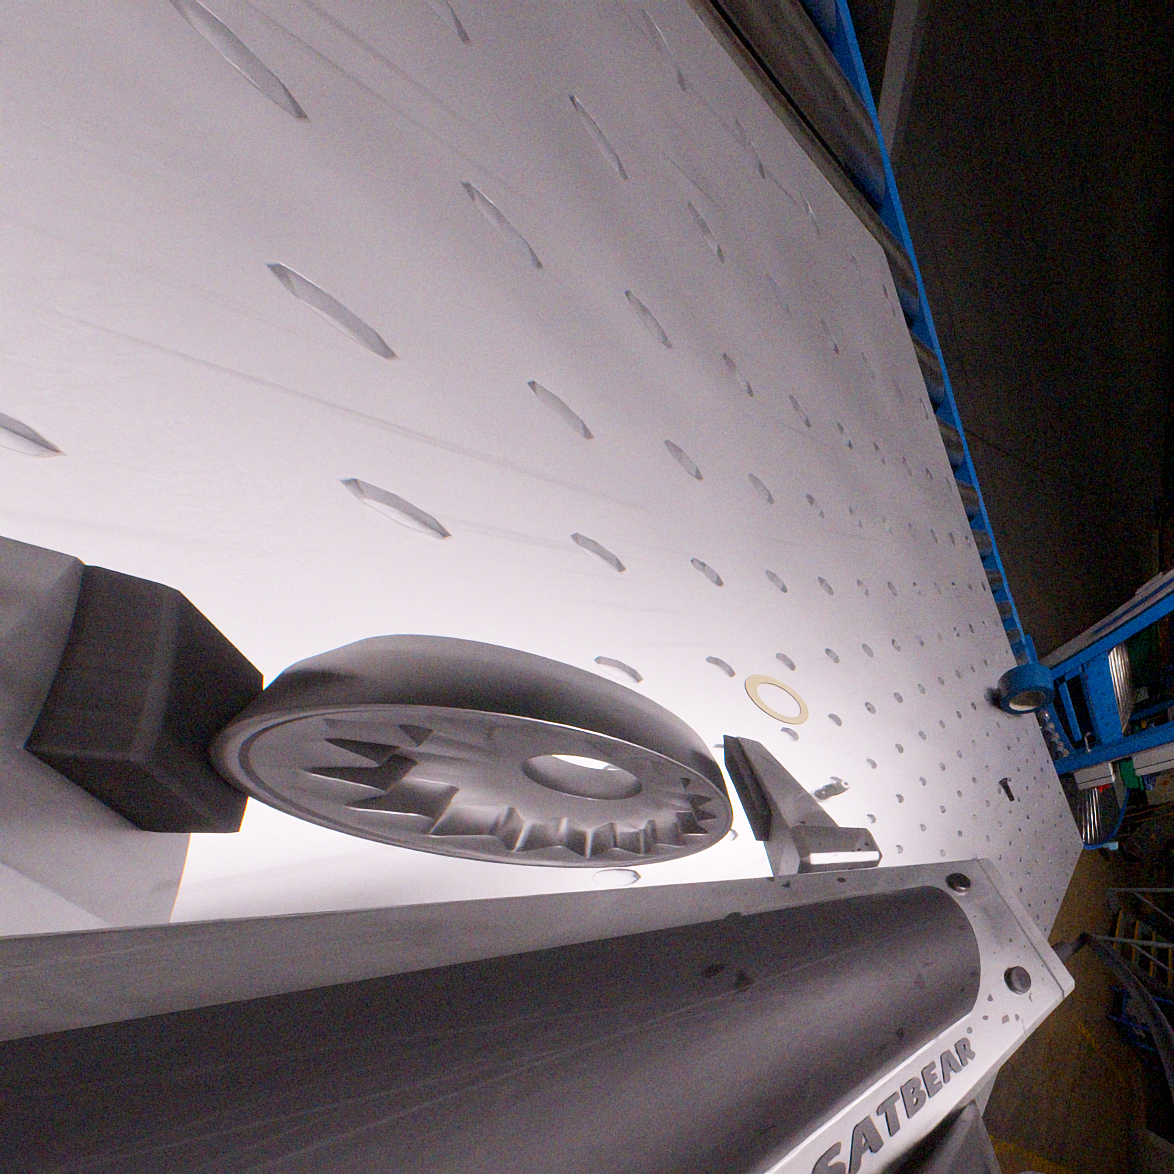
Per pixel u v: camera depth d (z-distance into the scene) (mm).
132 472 172
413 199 222
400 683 54
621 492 241
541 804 65
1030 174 2797
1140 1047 4200
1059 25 3255
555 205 255
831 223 398
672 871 225
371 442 196
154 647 51
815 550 324
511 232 243
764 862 260
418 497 199
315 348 196
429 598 194
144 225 185
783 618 292
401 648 63
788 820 65
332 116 216
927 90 1941
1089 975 3250
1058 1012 2546
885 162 870
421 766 59
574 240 256
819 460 343
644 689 227
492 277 231
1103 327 4383
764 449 307
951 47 2119
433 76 238
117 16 195
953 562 492
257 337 190
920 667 415
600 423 242
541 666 71
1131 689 2151
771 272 341
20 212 176
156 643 51
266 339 191
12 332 170
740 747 80
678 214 299
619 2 302
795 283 356
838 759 313
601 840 66
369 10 231
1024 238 2691
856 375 393
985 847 509
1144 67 5622
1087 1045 3054
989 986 56
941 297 1888
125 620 51
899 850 375
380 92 226
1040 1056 2244
